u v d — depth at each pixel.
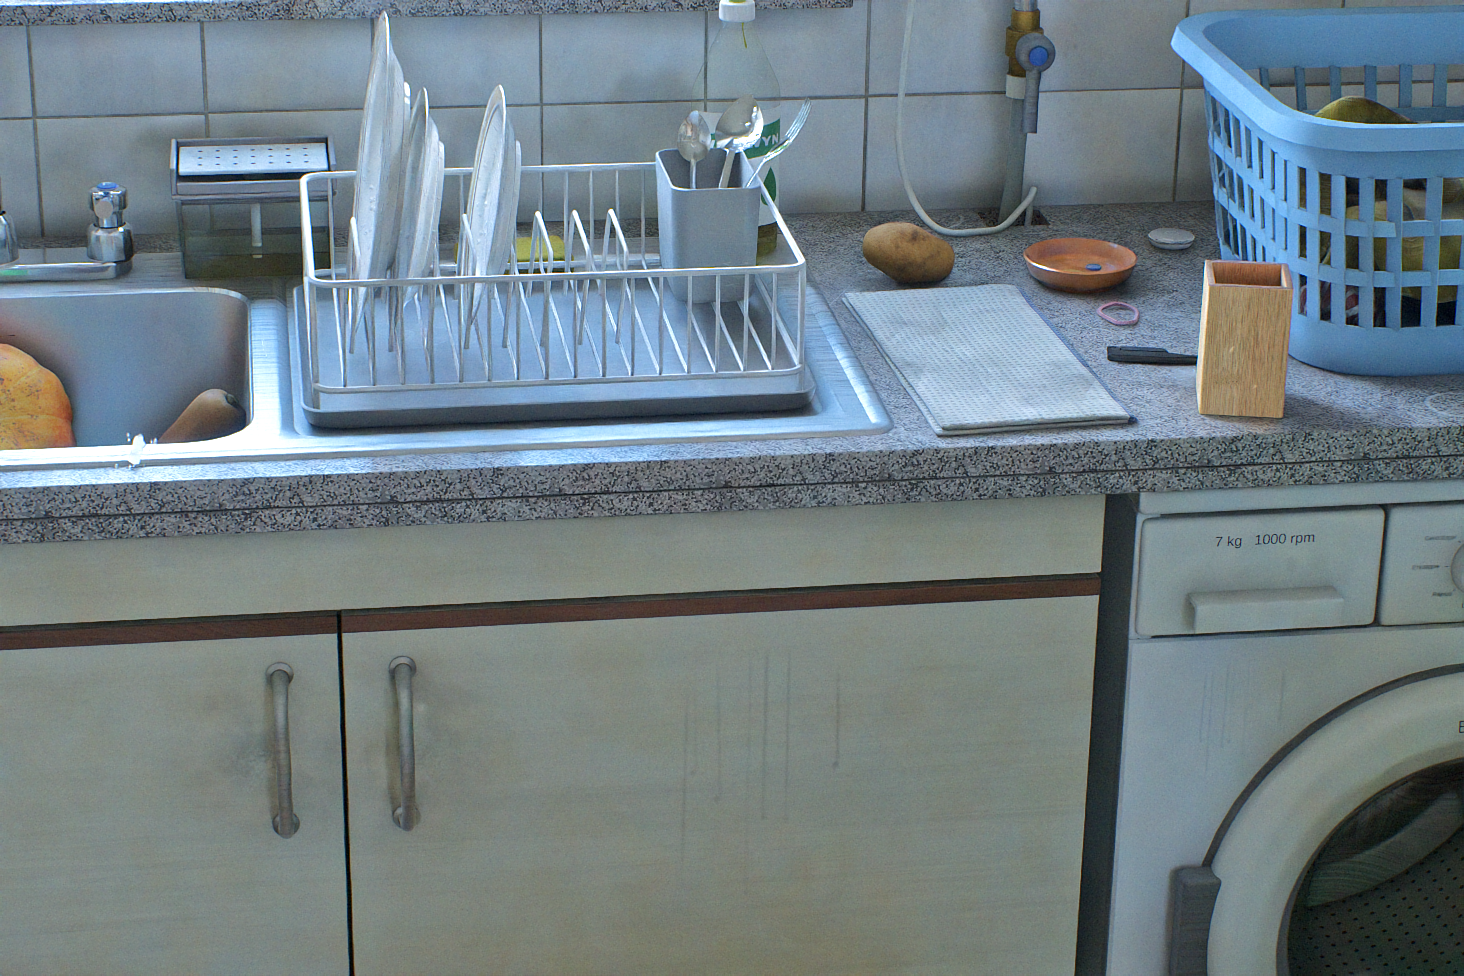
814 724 2.460
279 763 2.352
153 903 2.431
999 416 2.403
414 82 2.805
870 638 2.439
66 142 2.778
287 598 2.351
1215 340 2.412
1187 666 2.501
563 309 2.642
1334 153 2.425
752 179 2.558
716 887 2.502
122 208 2.681
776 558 2.400
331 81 2.793
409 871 2.455
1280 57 2.733
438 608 2.379
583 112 2.840
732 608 2.409
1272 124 2.430
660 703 2.432
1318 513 2.465
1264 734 2.536
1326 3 2.909
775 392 2.422
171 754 2.385
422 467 2.310
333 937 2.466
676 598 2.403
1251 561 2.469
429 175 2.409
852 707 2.459
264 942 2.459
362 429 2.391
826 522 2.395
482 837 2.453
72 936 2.431
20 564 2.308
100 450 2.325
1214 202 2.959
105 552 2.315
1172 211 2.930
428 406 2.382
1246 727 2.530
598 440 2.357
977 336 2.582
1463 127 2.396
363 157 2.568
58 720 2.360
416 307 2.556
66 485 2.268
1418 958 2.972
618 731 2.436
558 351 2.545
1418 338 2.503
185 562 2.328
